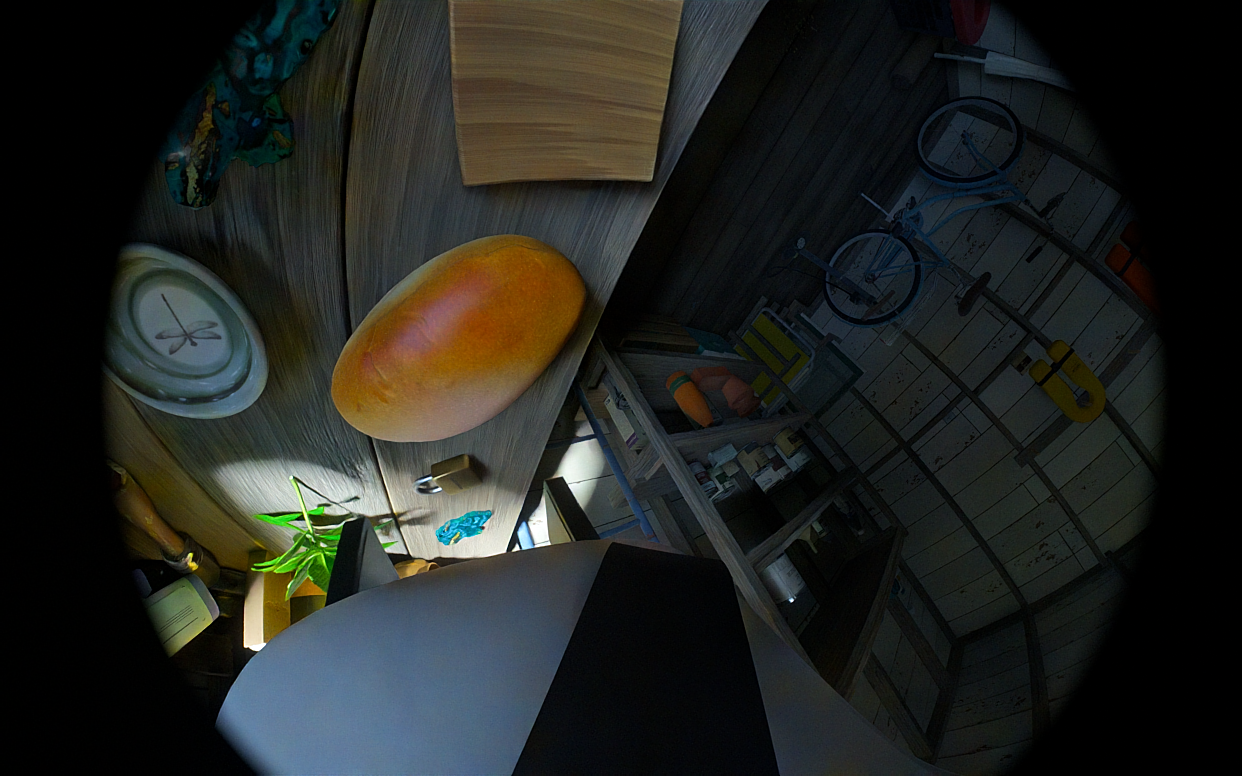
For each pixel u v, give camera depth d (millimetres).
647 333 1289
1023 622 798
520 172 99
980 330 1310
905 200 1577
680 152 141
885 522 1786
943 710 768
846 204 1486
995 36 508
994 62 579
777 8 587
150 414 68
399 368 106
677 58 101
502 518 369
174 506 100
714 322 1773
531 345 133
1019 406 1133
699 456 979
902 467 1722
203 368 78
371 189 89
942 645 1194
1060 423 891
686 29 91
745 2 85
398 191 96
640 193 151
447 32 63
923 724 750
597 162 109
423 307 102
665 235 1172
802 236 1518
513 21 59
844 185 1359
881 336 1839
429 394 117
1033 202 922
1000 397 1227
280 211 73
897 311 1434
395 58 61
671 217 1118
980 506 1287
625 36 74
